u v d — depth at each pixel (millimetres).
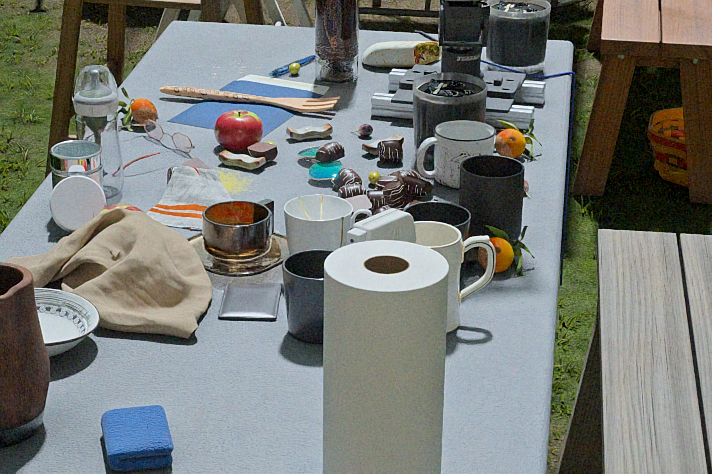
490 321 2169
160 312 2173
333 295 1618
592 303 3941
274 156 2652
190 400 1975
